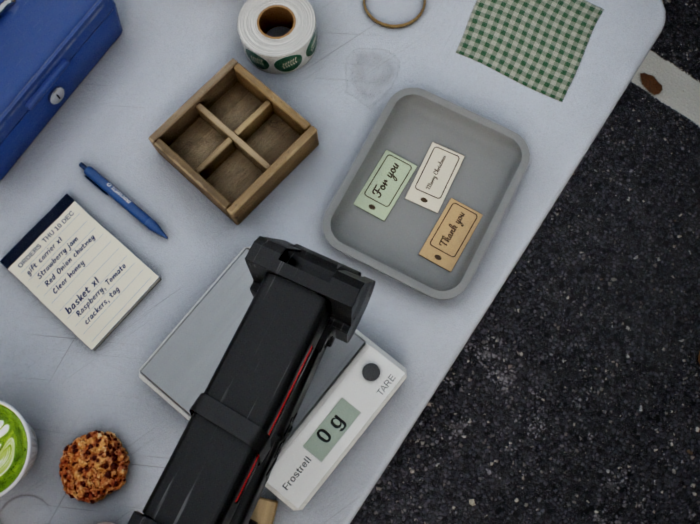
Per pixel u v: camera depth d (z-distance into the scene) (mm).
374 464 745
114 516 738
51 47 780
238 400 494
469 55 855
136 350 779
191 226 812
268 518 723
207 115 807
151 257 804
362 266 796
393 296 787
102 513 739
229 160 822
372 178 814
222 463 482
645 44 854
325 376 732
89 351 780
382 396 731
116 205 820
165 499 475
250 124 807
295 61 836
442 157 819
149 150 835
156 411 763
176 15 878
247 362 502
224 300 753
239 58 861
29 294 797
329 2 877
